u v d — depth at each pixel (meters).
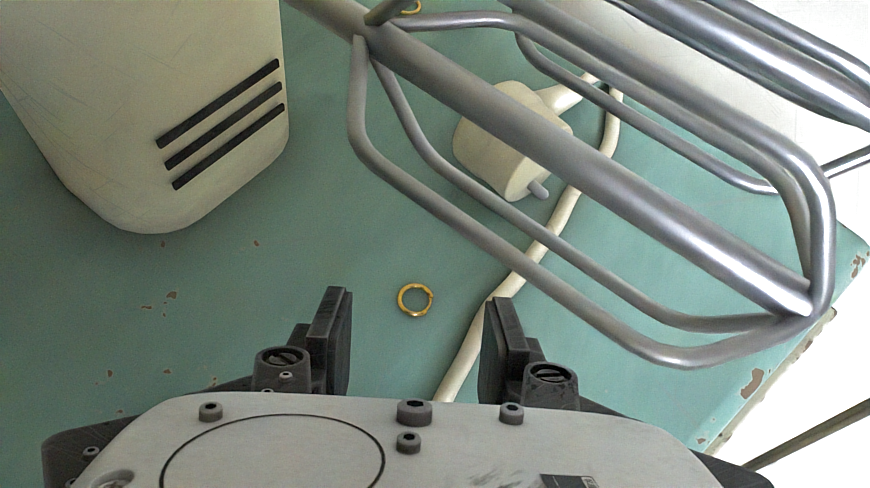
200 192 0.225
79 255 0.229
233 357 0.215
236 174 0.236
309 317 0.225
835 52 0.089
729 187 0.274
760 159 0.096
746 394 0.228
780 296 0.083
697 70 0.344
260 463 0.094
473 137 0.239
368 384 0.214
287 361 0.150
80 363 0.209
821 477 0.441
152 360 0.211
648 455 0.106
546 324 0.232
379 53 0.101
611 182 0.089
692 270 0.250
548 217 0.257
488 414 0.116
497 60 0.302
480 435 0.106
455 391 0.210
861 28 0.275
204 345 0.216
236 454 0.096
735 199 0.271
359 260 0.239
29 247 0.229
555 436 0.109
